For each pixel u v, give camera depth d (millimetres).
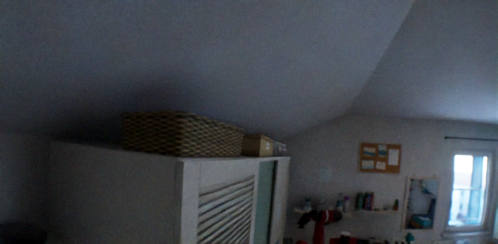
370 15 551
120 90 528
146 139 484
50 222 544
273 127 1758
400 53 858
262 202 1259
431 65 887
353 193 2335
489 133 1765
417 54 823
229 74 678
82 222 467
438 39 657
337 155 2444
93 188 454
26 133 480
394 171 2185
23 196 464
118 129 755
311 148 2553
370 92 1518
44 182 543
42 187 535
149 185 390
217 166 501
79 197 476
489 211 1691
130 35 365
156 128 472
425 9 522
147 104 666
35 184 510
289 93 1059
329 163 2466
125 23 332
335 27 579
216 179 498
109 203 429
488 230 1633
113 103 573
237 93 849
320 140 2527
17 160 452
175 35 420
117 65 431
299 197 2540
